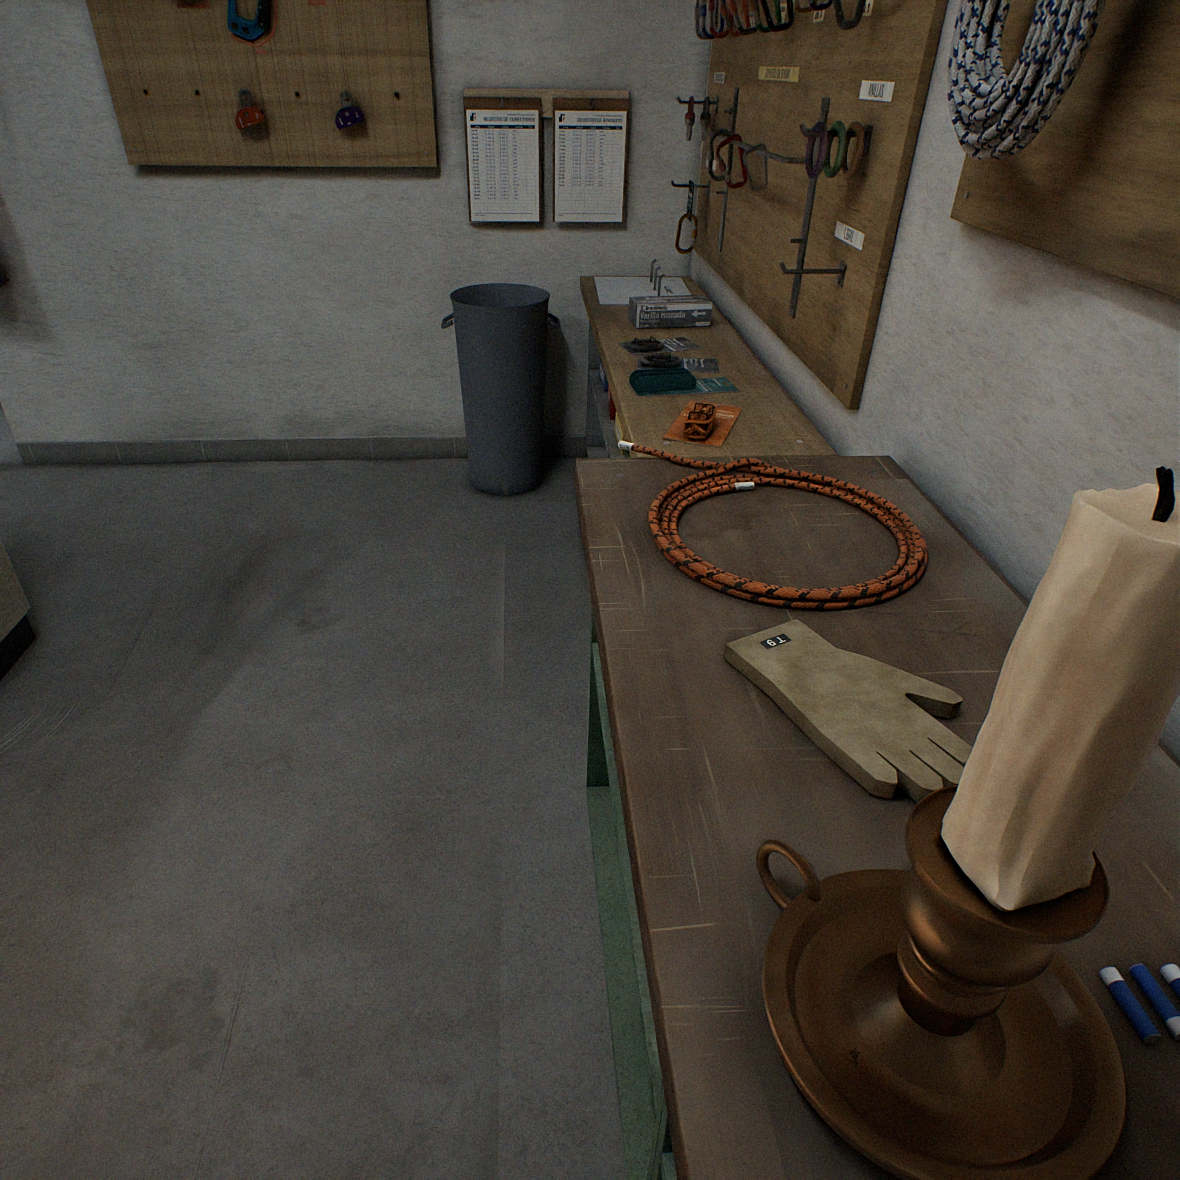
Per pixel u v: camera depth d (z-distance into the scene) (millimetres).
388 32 2236
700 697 739
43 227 2484
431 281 2641
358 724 1789
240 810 1578
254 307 2651
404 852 1502
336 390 2820
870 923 523
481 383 2512
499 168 2444
